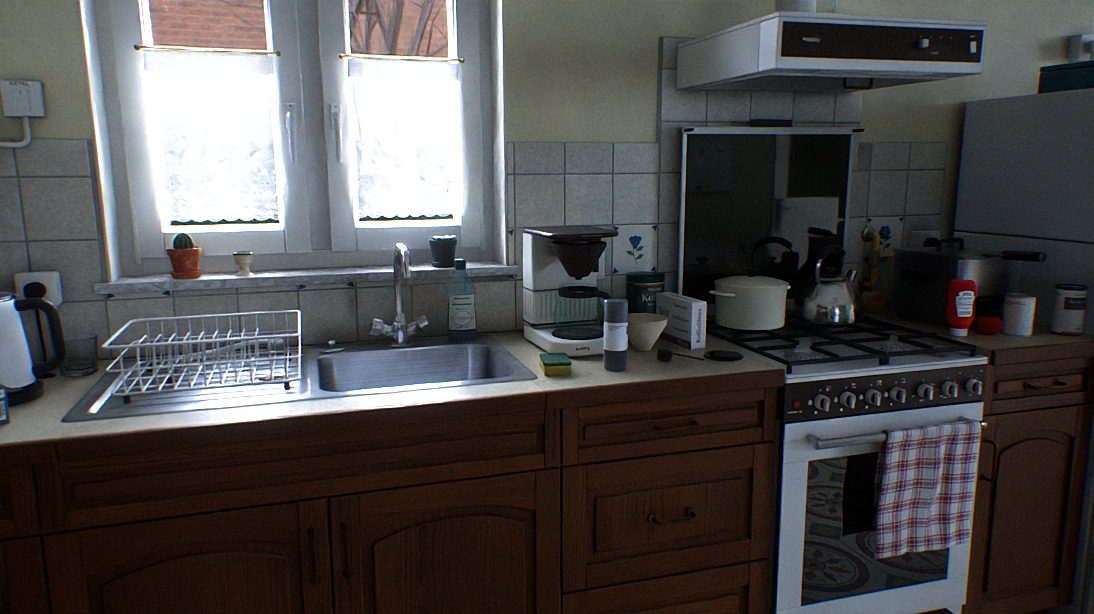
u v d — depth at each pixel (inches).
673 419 69.83
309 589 62.31
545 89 84.79
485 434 65.03
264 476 59.85
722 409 71.58
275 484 60.34
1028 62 103.41
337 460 61.32
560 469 67.69
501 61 83.31
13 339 62.20
